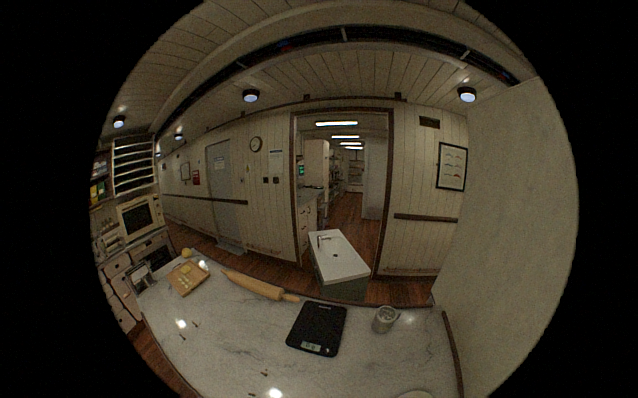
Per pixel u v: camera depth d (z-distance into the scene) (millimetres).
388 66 628
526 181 161
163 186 2787
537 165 108
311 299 543
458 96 703
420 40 291
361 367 259
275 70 680
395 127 1264
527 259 134
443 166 1247
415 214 1468
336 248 1876
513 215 219
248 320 391
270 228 1939
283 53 487
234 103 1059
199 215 2377
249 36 262
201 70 346
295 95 1155
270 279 1734
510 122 174
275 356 278
